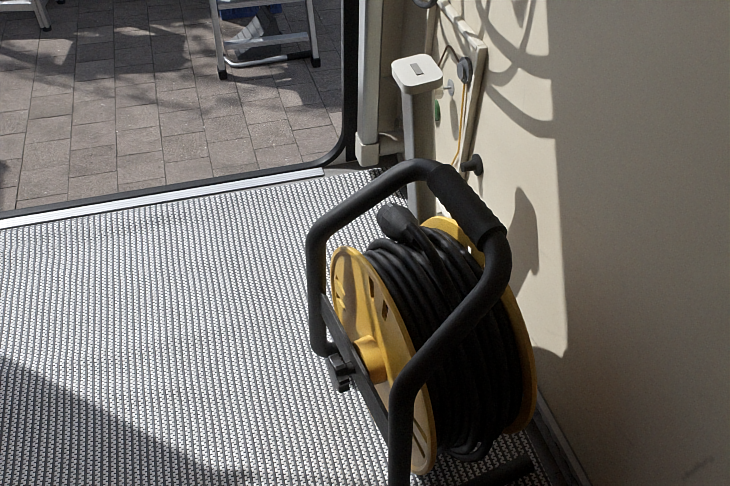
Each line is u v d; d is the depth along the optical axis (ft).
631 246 1.988
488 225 1.906
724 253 1.620
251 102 8.367
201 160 7.466
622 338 2.131
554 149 2.323
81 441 2.781
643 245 1.930
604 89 1.970
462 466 2.760
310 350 3.169
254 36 9.135
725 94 1.521
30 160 7.381
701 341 1.763
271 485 2.677
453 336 1.848
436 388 2.094
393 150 3.952
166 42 9.444
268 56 9.232
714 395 1.753
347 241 3.719
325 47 9.468
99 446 2.769
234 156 7.540
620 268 2.066
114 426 2.840
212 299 3.373
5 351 3.099
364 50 3.410
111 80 8.657
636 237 1.955
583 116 2.106
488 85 2.749
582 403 2.478
